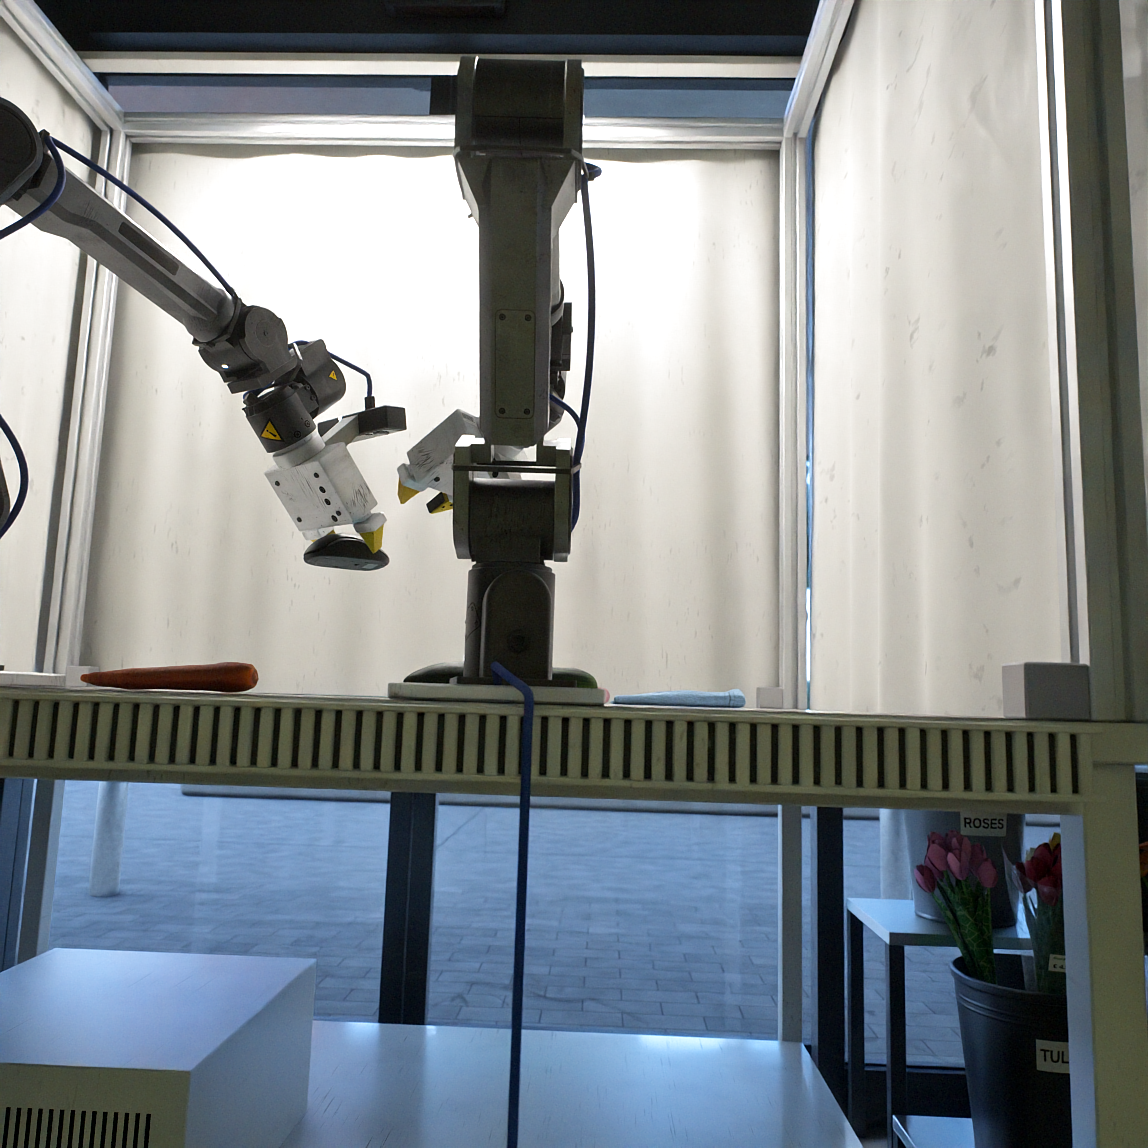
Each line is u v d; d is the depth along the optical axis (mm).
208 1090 905
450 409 1749
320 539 1039
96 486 1736
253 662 1694
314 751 574
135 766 572
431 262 1793
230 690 869
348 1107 1231
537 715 569
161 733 576
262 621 1700
